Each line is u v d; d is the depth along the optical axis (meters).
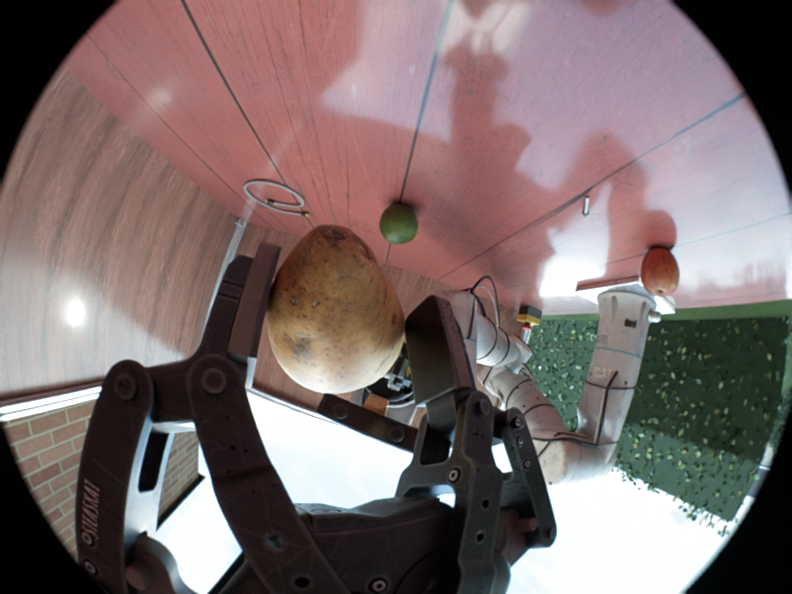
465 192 0.345
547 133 0.179
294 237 0.960
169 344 0.669
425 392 0.086
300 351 0.066
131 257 0.425
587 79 0.101
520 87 0.143
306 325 0.061
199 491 1.190
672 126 0.080
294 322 0.062
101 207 0.274
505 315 1.008
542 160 0.219
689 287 0.247
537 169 0.236
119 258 0.381
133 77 0.120
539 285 0.616
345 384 0.079
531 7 0.066
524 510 0.060
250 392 0.879
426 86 0.179
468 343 0.444
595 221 0.269
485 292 0.908
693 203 0.124
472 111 0.193
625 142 0.133
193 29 0.090
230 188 0.578
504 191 0.305
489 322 0.553
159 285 0.569
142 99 0.179
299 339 0.065
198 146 0.356
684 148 0.087
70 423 0.268
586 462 0.334
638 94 0.081
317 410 0.278
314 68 0.175
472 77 0.152
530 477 0.065
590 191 0.223
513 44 0.105
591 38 0.065
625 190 0.187
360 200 0.485
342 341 0.065
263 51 0.147
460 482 0.052
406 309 0.977
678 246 0.196
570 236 0.336
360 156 0.331
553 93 0.133
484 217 0.396
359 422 0.272
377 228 0.620
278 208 0.663
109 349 0.384
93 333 0.321
